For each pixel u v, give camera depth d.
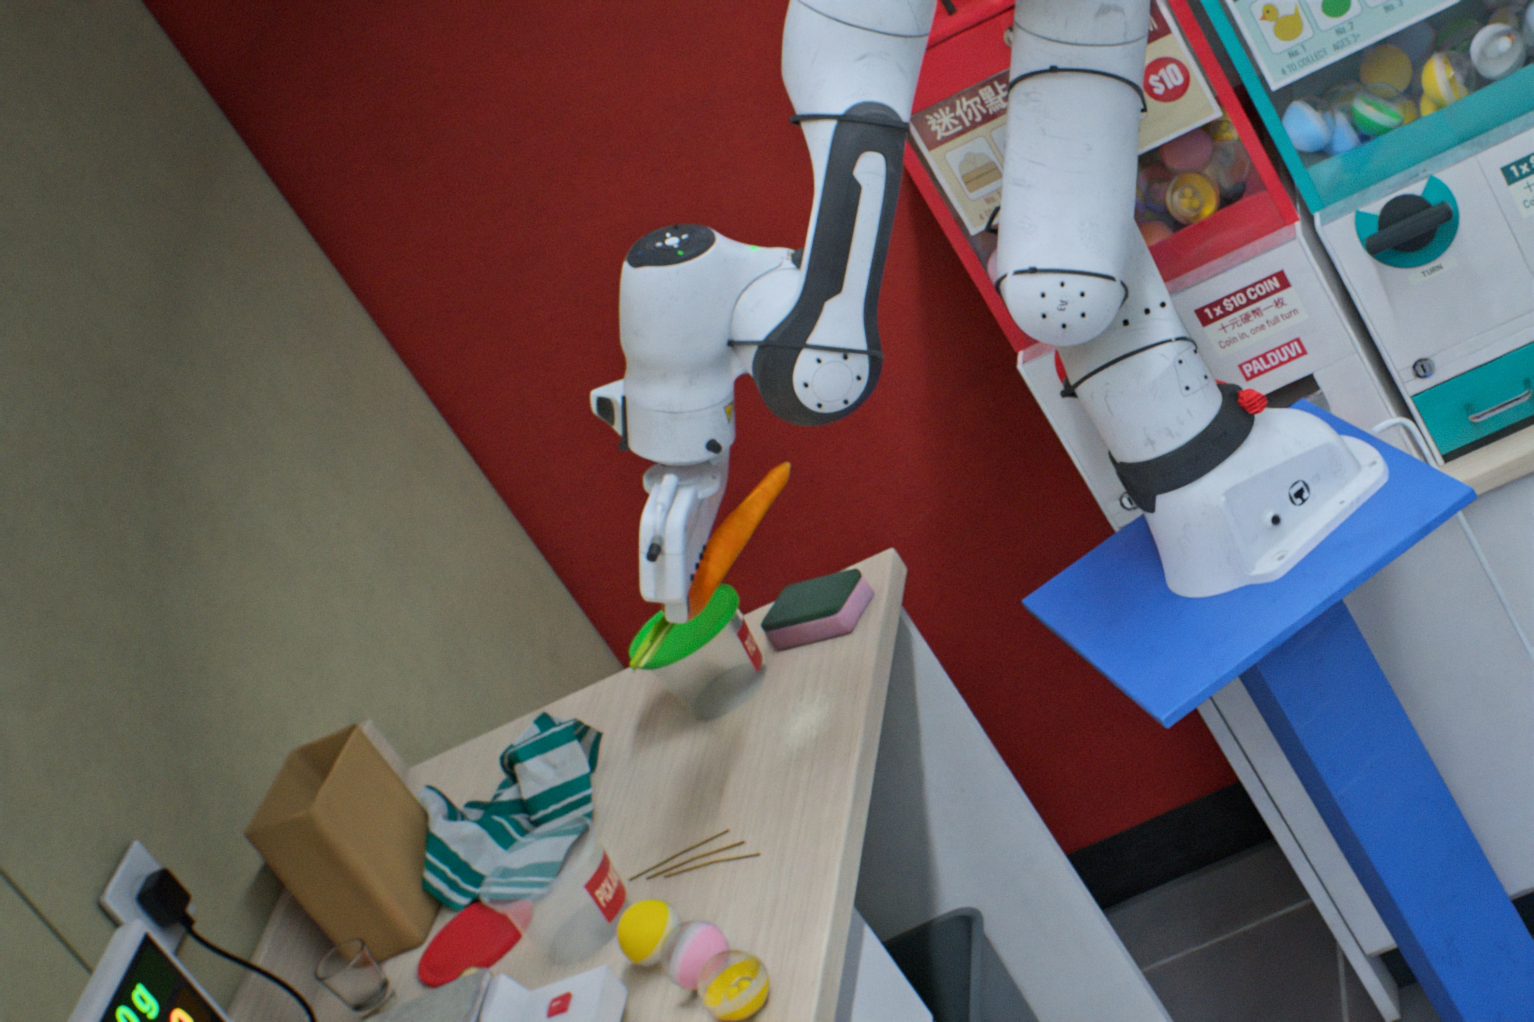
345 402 3.039
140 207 2.809
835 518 3.326
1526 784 3.007
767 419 3.258
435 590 3.054
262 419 2.861
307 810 2.406
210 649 2.603
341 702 2.779
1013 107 2.252
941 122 2.681
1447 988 2.658
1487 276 2.735
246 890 2.499
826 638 2.605
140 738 2.445
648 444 2.211
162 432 2.678
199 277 2.860
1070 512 3.332
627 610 3.381
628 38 3.024
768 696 2.567
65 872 2.277
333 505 2.923
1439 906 2.628
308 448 2.924
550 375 3.221
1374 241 2.679
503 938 2.411
